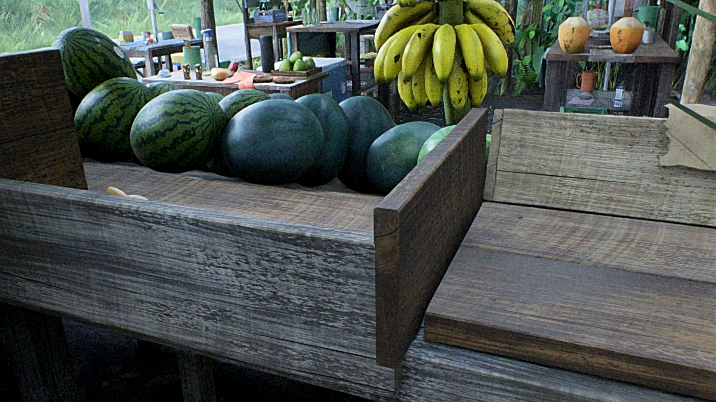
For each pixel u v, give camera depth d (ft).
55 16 47.472
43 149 2.246
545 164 2.385
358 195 3.003
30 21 45.541
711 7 7.498
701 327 1.462
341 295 1.460
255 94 3.347
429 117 17.288
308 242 1.442
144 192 2.681
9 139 2.108
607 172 2.297
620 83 20.568
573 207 2.342
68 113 2.334
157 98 3.079
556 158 2.370
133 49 15.862
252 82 8.927
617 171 2.283
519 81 20.301
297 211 2.411
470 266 1.804
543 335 1.447
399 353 1.471
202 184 2.771
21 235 1.896
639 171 2.254
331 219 2.320
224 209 2.452
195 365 3.383
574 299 1.604
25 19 46.073
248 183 2.924
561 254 1.869
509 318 1.521
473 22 4.031
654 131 2.237
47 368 2.376
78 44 3.737
